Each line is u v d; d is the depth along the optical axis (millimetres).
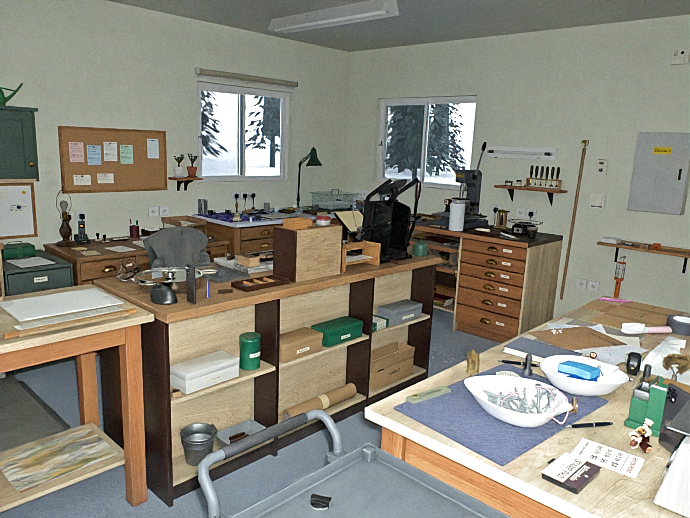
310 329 2987
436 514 1156
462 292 4721
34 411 3160
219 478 2610
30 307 2250
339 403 3176
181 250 4099
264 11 4321
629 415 1439
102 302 2352
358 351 3275
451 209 4686
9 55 3788
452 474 1372
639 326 2149
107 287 2554
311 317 3070
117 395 2628
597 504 1114
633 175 4151
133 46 4383
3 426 2987
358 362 3286
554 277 4705
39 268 3600
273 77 5412
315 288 2770
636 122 4194
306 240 2765
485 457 1266
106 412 2748
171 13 4528
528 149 4763
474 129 5140
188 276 2337
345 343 3060
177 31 4624
